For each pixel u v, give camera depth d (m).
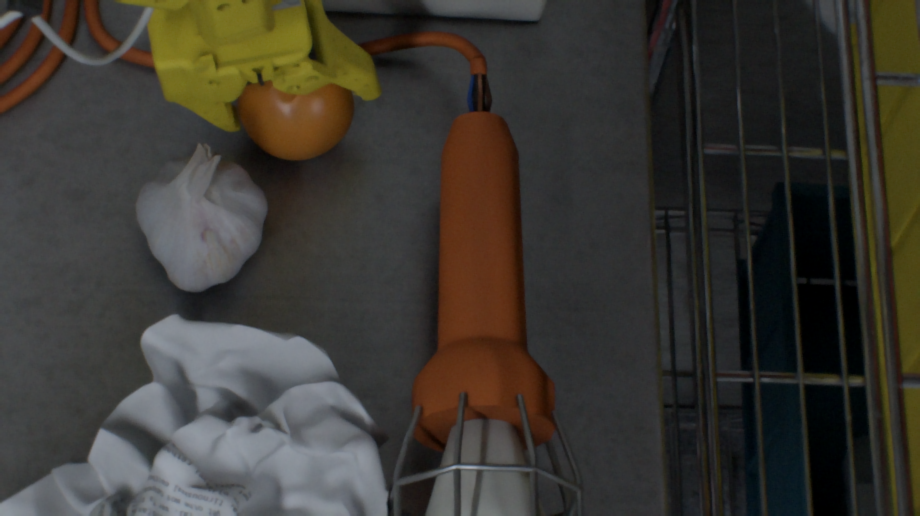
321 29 1.089
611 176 1.175
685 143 1.334
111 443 1.065
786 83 1.537
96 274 1.126
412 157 1.168
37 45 1.166
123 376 1.107
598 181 1.173
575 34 1.205
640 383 1.133
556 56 1.199
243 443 1.061
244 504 1.048
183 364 1.097
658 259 1.762
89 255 1.129
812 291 1.604
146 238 1.136
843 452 1.560
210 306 1.125
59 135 1.153
